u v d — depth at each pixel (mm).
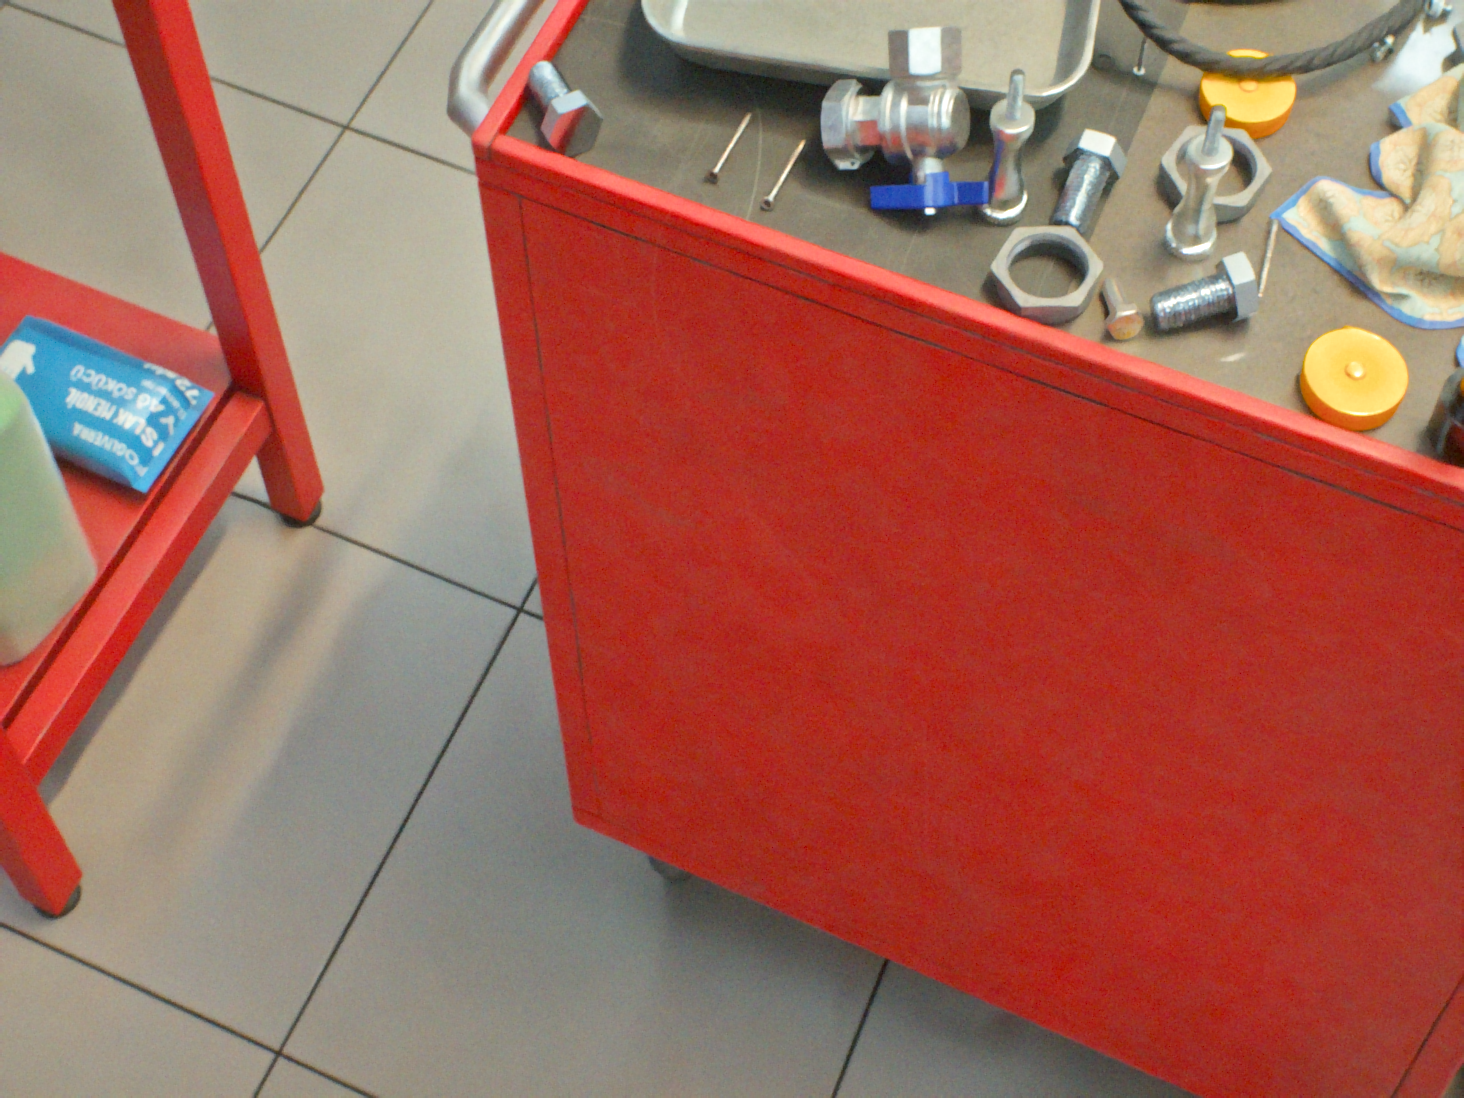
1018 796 1423
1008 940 1584
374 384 2210
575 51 1204
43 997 1863
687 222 1130
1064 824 1425
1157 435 1095
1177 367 1082
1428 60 1191
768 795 1578
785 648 1411
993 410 1137
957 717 1382
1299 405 1068
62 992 1865
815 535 1297
